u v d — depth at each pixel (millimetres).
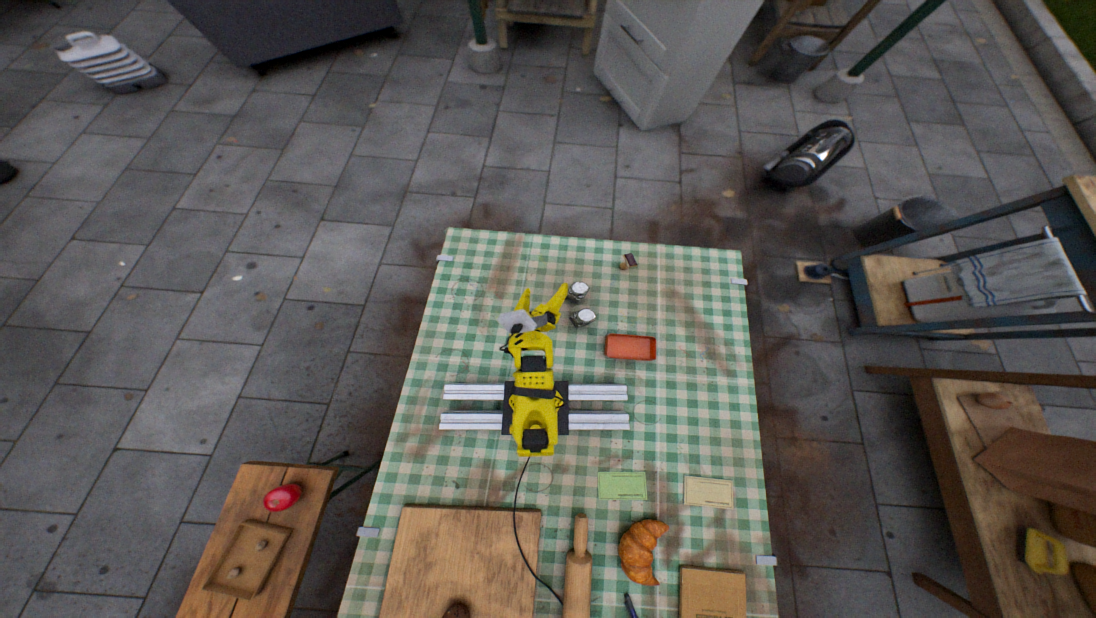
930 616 1095
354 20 1841
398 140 1768
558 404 590
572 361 672
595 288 734
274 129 1763
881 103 2027
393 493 574
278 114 1804
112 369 1283
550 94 1943
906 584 1125
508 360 667
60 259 1442
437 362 660
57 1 2082
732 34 1370
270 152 1705
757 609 534
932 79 2132
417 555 530
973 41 2302
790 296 1513
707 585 537
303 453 1201
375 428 1241
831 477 1239
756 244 1610
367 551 542
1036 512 1011
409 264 1499
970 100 2069
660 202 1682
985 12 2440
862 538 1170
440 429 580
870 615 1090
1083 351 1468
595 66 1971
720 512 583
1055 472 899
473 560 531
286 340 1350
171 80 1867
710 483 597
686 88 1620
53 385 1254
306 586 1061
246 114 1794
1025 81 2157
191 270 1447
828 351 1422
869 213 1708
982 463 1042
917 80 2122
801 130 1913
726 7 1232
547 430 385
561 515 572
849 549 1156
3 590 1029
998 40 2314
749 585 545
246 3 1566
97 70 1678
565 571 524
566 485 589
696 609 525
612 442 618
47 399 1234
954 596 1028
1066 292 818
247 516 767
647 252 773
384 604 506
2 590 1029
